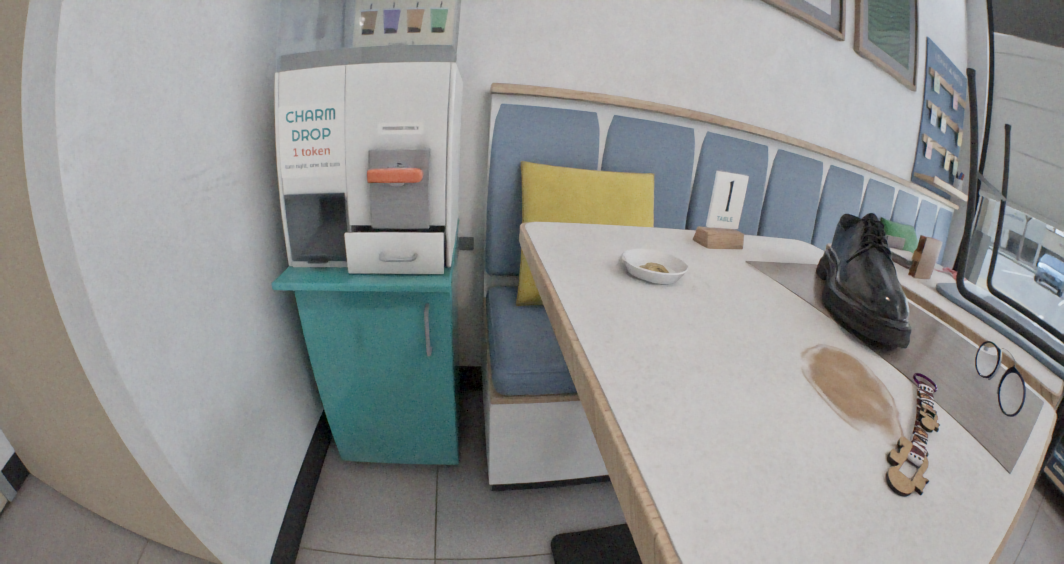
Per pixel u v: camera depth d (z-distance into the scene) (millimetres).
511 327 821
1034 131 639
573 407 764
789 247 594
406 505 840
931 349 273
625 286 371
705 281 402
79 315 231
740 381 235
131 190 290
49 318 247
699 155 1000
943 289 455
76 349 245
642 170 987
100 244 245
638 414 205
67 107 158
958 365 240
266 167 654
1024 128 704
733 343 282
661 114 938
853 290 314
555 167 907
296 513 694
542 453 815
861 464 155
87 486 397
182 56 329
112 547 407
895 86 1014
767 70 964
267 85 597
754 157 1019
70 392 299
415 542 746
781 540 122
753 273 443
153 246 344
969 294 399
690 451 178
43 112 135
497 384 694
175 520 448
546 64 903
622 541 774
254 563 474
